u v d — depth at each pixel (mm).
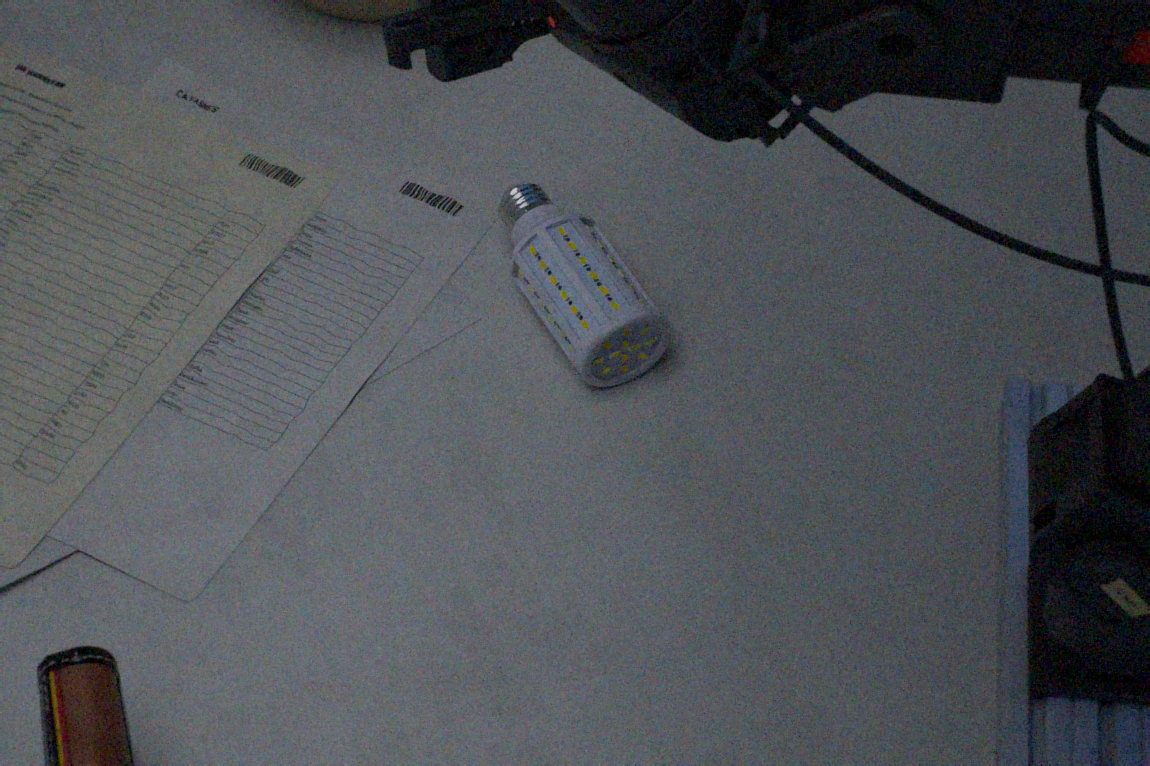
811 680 1347
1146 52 999
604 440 1433
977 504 1413
